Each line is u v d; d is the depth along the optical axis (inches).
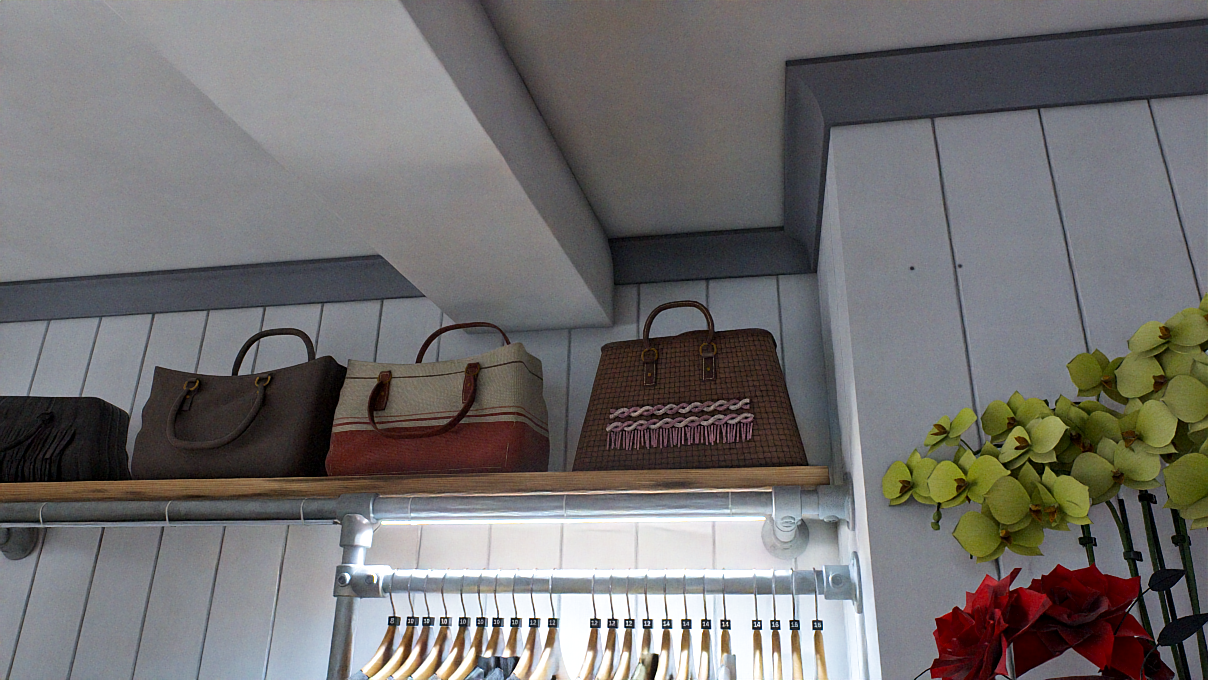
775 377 52.34
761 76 48.72
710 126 53.27
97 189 61.67
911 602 38.14
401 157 45.26
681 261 67.18
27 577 68.11
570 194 57.48
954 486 36.05
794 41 45.97
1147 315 40.95
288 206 63.50
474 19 42.61
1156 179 43.41
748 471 49.09
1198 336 32.06
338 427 57.64
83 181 60.67
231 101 41.00
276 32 36.47
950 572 38.31
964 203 44.84
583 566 60.41
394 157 45.28
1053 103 45.68
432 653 46.26
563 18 44.69
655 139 54.69
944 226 44.57
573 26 45.23
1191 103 44.61
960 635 30.01
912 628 37.74
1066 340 41.21
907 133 47.01
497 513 49.86
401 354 69.47
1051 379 40.66
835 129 47.93
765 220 64.14
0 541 67.12
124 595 65.99
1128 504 38.00
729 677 42.06
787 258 65.74
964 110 46.47
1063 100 45.57
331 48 37.36
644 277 67.60
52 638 65.74
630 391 54.60
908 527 39.35
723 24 44.88
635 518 48.51
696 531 59.89
